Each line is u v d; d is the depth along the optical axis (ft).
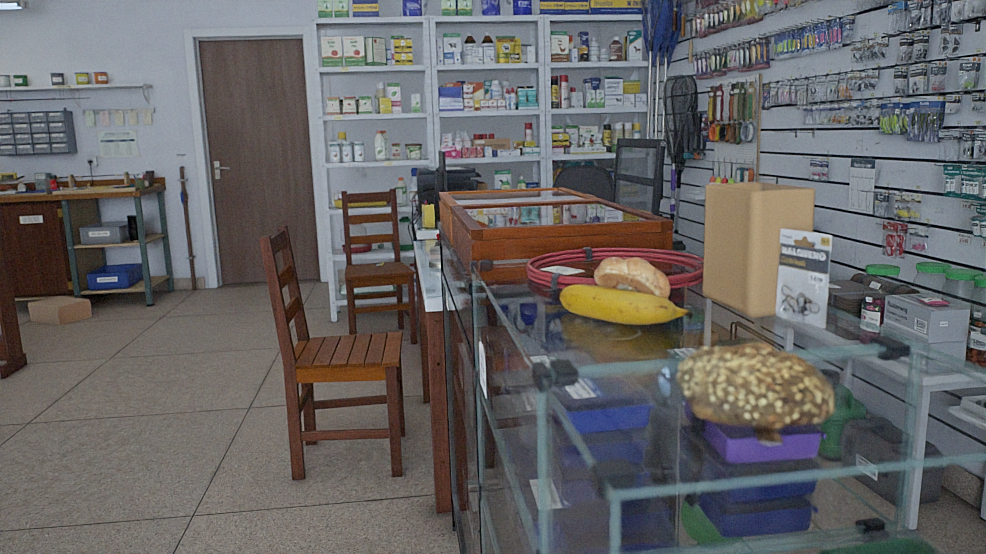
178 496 8.402
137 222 17.898
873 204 8.987
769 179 11.241
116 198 19.639
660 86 15.948
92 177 19.290
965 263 7.540
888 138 8.635
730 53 12.309
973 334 6.550
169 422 10.651
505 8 20.085
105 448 9.785
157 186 19.229
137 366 13.386
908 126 8.123
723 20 12.448
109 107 19.185
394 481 8.640
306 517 7.866
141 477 8.904
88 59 18.895
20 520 7.921
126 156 19.455
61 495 8.481
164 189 19.592
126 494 8.476
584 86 16.736
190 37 19.096
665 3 14.271
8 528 7.756
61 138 19.140
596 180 14.524
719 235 2.850
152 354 14.125
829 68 9.731
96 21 18.750
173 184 19.773
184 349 14.408
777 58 10.987
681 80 14.772
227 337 15.202
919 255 8.282
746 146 12.072
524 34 20.286
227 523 7.779
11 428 10.558
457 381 7.023
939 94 7.823
